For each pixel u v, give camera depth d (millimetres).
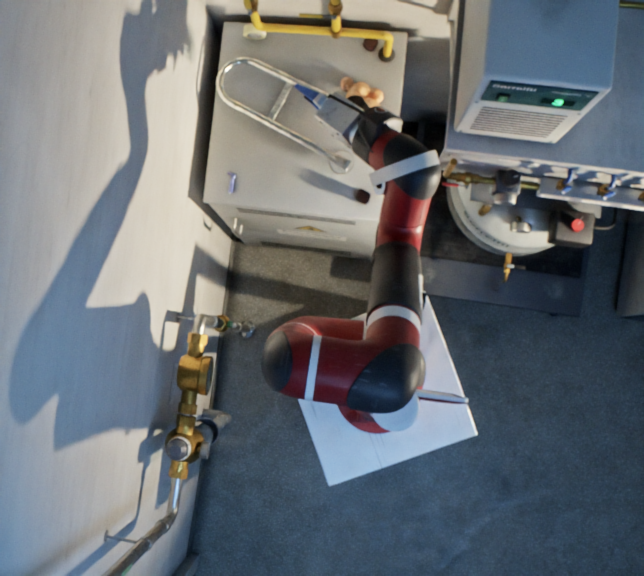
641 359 2404
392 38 1655
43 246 1100
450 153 1423
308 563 2822
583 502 2496
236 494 2891
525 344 2528
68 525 1422
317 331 1531
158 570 2382
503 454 2576
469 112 1249
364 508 2745
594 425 2469
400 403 1162
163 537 2367
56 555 1382
